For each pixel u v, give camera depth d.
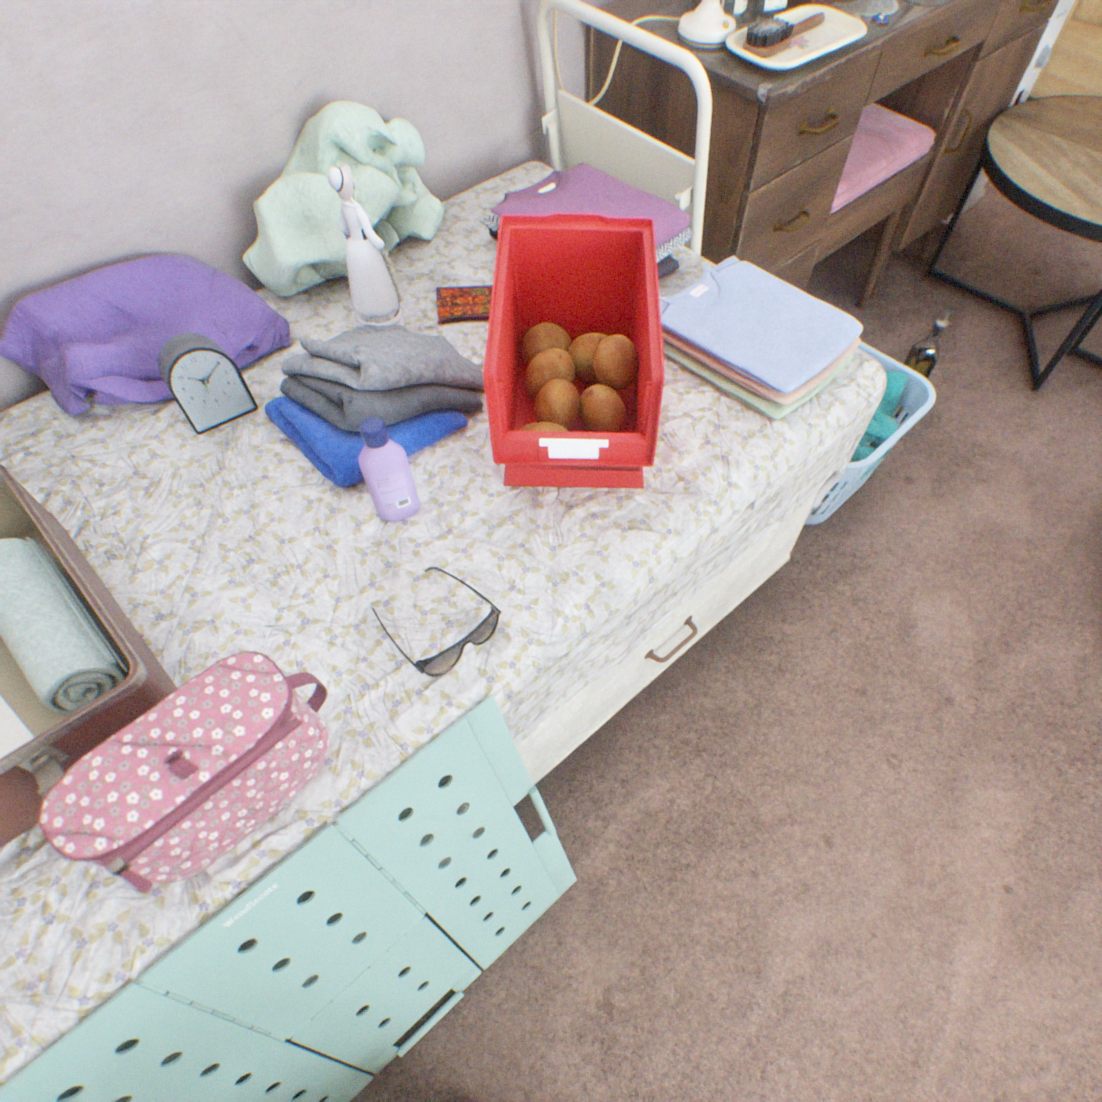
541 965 1.182
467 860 0.955
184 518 0.911
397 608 0.850
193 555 0.885
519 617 0.849
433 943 1.009
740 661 1.470
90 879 0.692
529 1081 1.101
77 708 0.740
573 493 0.944
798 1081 1.108
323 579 0.871
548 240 0.920
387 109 1.144
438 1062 1.112
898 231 1.860
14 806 0.673
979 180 2.066
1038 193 1.581
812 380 1.008
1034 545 1.632
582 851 1.274
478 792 0.889
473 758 0.843
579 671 0.970
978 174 1.859
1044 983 1.183
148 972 0.662
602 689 1.182
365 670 0.810
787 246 1.472
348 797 0.747
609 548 0.901
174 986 0.695
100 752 0.601
